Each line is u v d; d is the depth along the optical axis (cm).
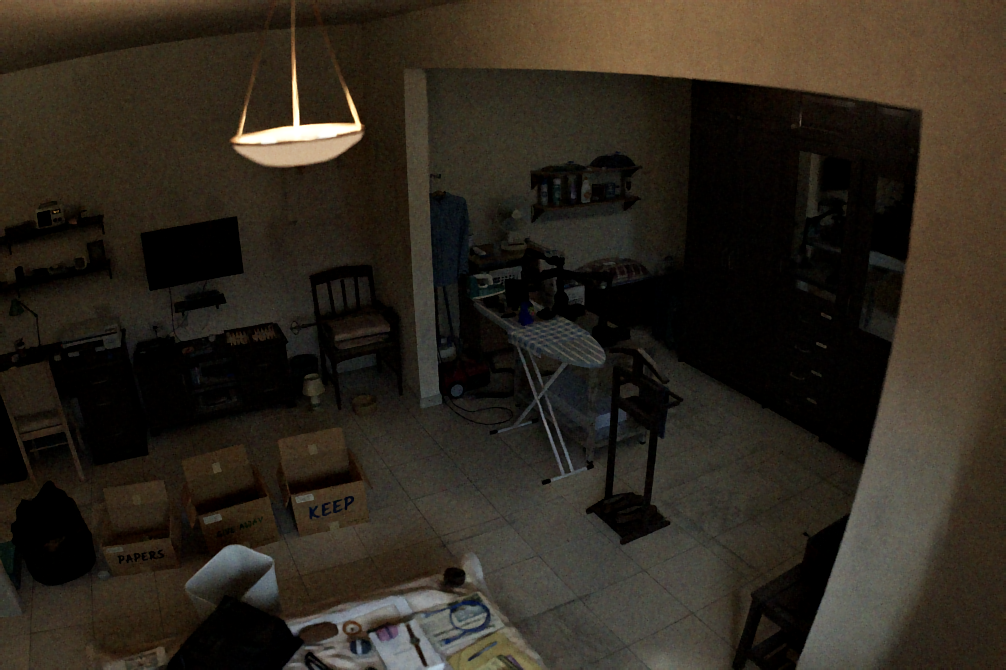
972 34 123.3
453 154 562.1
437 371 515.1
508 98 568.6
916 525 163.4
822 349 442.4
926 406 157.5
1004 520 136.8
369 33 476.3
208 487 374.8
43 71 381.8
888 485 171.7
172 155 452.9
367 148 522.0
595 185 620.0
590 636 303.8
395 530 381.9
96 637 278.4
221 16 297.5
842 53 159.2
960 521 149.7
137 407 461.3
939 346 151.6
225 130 466.8
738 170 480.2
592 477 430.9
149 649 222.3
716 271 523.4
